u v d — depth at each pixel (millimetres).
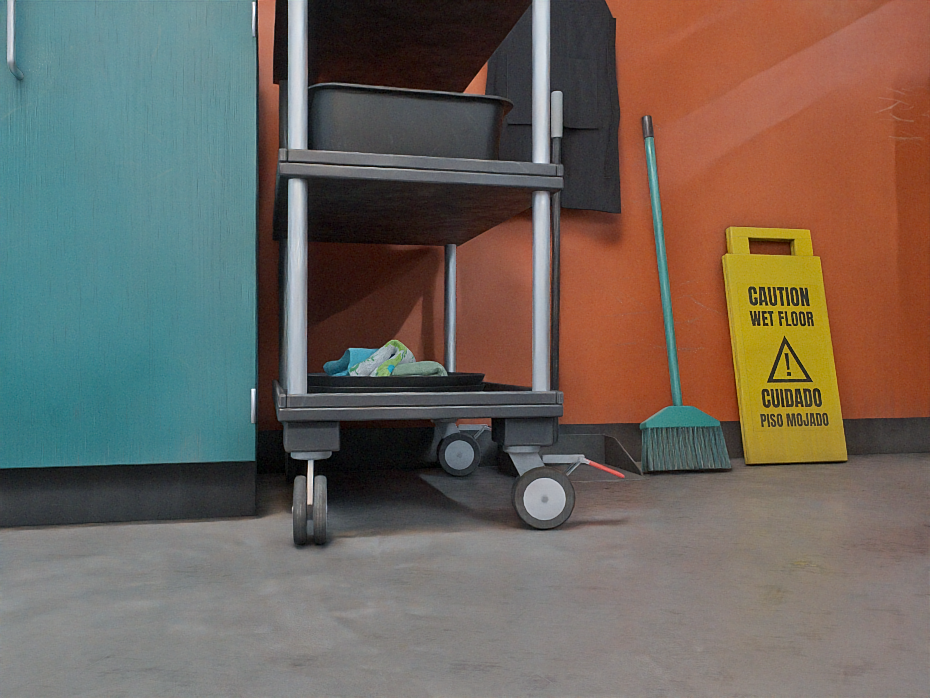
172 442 1320
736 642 797
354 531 1293
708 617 873
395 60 1705
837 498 1595
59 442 1282
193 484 1396
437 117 1354
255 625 846
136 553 1151
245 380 1347
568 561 1107
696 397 2176
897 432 2320
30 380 1273
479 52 1659
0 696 672
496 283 2051
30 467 1273
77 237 1290
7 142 1268
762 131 2227
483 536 1258
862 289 2297
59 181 1285
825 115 2273
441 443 1863
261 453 1916
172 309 1322
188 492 1394
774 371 2115
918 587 988
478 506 1506
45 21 1282
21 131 1273
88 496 1358
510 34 2014
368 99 1323
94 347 1294
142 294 1311
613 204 2060
